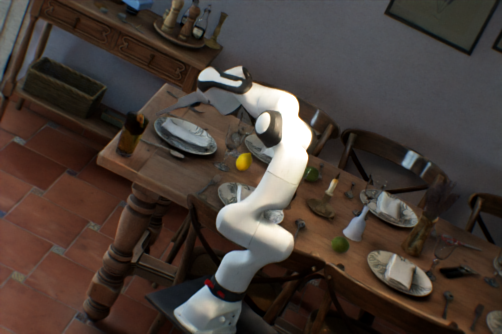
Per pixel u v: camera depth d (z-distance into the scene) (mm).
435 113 5360
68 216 5037
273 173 3339
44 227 4876
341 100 5431
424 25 5207
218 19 5404
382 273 4088
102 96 5543
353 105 5428
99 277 4326
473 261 4538
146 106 4513
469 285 4327
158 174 4042
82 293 4567
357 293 3731
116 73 5615
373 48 5303
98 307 4378
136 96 5640
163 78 5174
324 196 4312
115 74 5619
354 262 4088
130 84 5622
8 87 5348
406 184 5524
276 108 3446
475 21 5152
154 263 4637
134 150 4128
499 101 5276
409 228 4556
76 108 5384
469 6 5132
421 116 5379
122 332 4451
